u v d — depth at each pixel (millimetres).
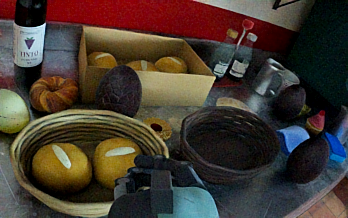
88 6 585
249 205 391
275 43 1038
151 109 536
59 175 259
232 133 552
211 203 170
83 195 295
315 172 427
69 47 602
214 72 724
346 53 806
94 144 385
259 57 1004
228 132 549
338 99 833
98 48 616
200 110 483
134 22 681
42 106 383
